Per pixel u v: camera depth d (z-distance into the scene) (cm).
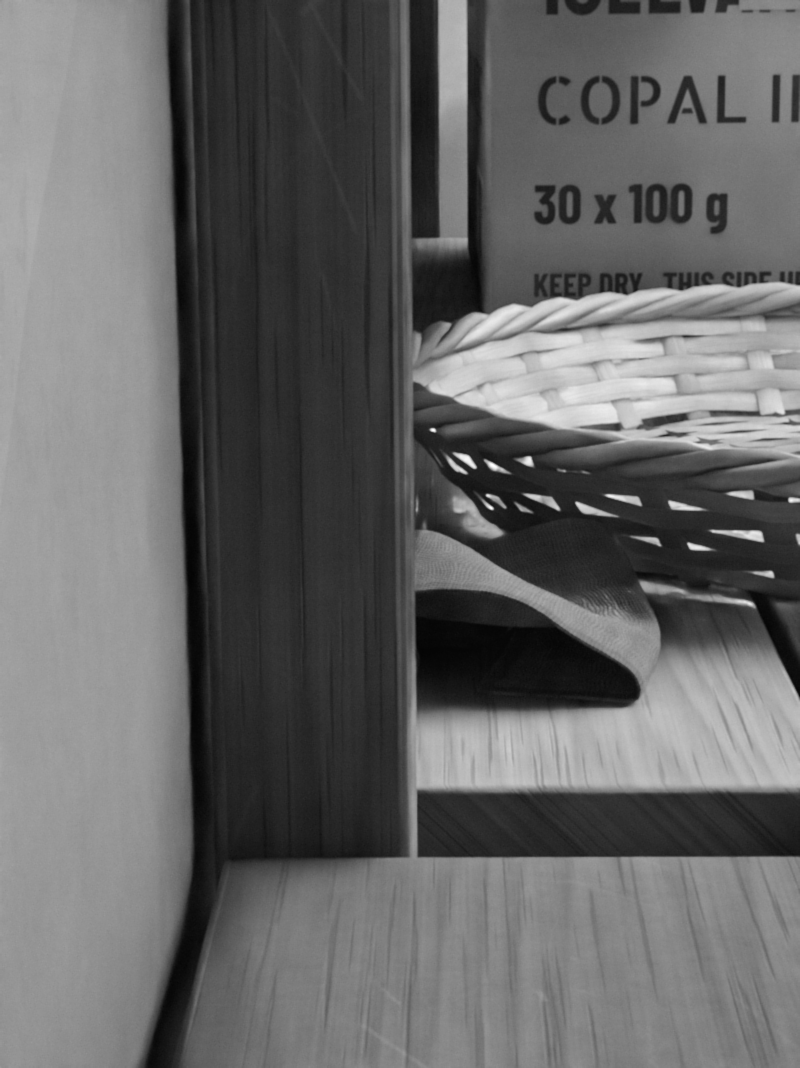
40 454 30.8
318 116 44.9
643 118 111.7
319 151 45.1
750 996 41.4
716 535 65.1
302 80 44.8
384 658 47.3
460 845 52.3
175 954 45.2
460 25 224.7
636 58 111.1
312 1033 40.1
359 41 44.6
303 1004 41.2
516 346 88.8
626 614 62.0
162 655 43.4
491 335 87.7
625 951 43.3
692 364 92.8
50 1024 31.3
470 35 136.4
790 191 112.5
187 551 47.6
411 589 47.2
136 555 40.0
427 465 85.4
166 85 44.5
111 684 37.0
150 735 41.7
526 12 110.7
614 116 111.7
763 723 56.2
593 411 89.6
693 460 63.1
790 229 112.9
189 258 48.2
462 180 227.9
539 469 67.1
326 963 42.9
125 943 38.4
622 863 47.5
